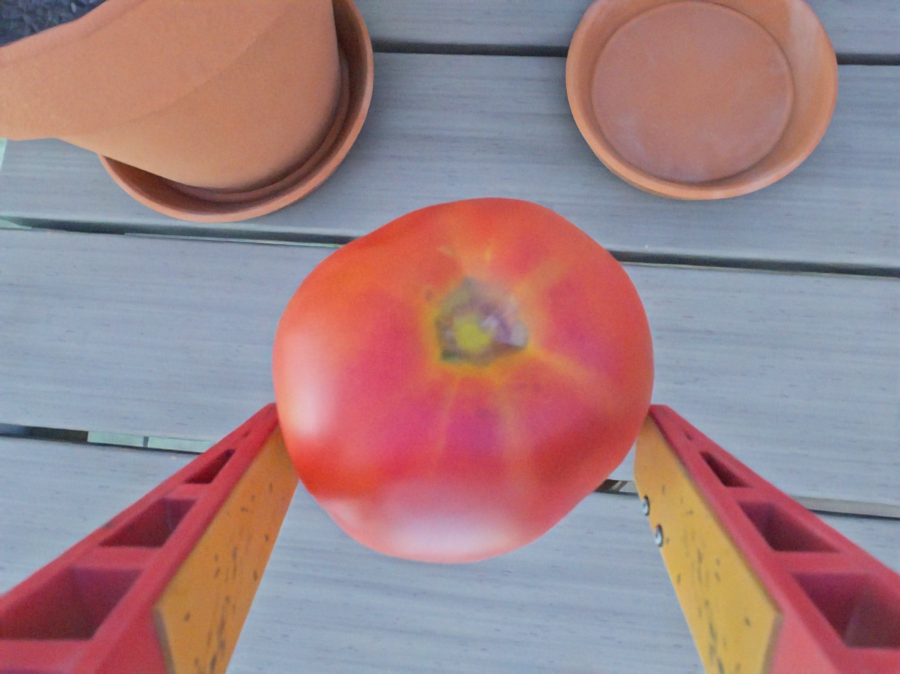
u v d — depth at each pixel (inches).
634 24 11.58
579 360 3.43
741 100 11.16
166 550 2.80
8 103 6.20
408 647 10.35
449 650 10.29
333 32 10.23
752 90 11.17
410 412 3.25
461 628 10.33
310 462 3.49
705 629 3.18
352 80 11.84
